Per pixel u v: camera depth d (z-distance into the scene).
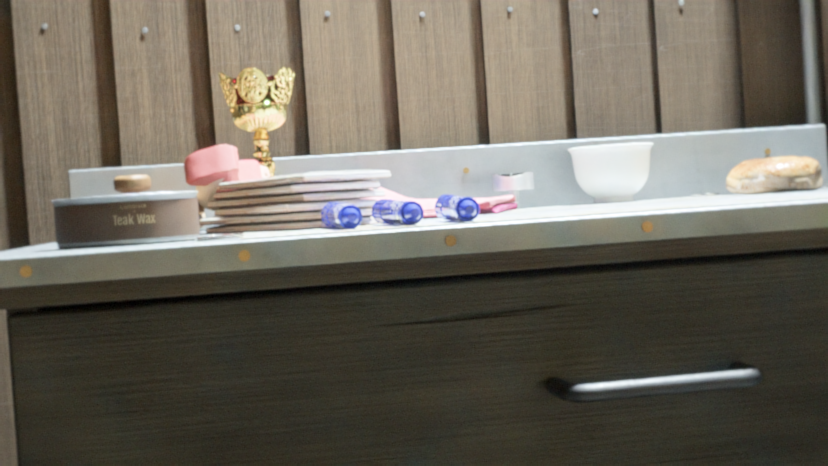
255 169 1.034
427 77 1.349
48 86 1.287
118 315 0.723
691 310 0.777
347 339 0.744
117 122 1.305
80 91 1.296
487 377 0.758
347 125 1.338
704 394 0.779
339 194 0.913
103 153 1.302
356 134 1.340
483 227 0.739
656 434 0.775
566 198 1.318
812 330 0.790
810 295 0.789
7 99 1.286
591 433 0.768
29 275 0.698
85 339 0.720
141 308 0.725
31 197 1.285
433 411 0.753
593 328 0.767
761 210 0.766
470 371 0.756
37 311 0.724
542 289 0.762
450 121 1.356
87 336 0.720
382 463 0.749
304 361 0.740
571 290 0.765
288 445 0.740
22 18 1.280
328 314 0.742
